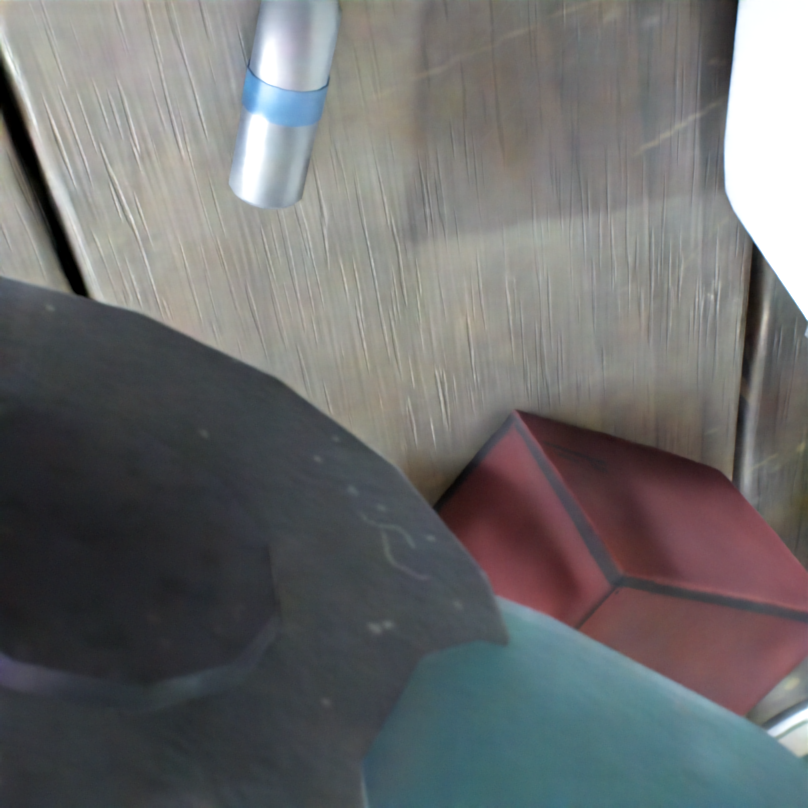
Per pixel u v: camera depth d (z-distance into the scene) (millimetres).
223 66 224
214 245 247
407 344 282
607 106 261
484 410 305
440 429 303
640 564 280
